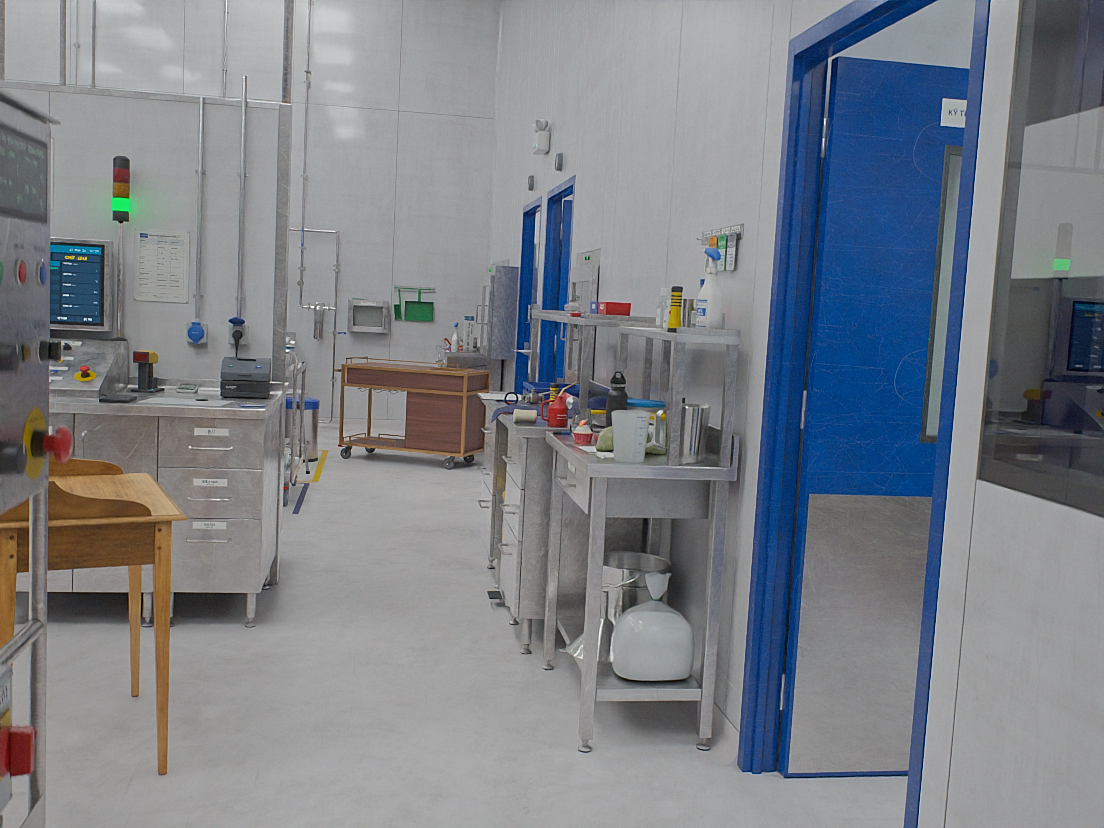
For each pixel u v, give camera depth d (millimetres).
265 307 4854
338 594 4887
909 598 3181
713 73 3755
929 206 3066
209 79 10444
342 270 10833
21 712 3374
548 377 7559
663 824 2859
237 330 4768
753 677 3185
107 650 3983
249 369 4573
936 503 2162
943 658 2118
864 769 3216
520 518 4110
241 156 4742
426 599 4881
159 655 2950
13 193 1080
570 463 3618
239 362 4613
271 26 10485
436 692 3733
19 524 2722
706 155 3802
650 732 3478
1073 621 1732
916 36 3186
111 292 4675
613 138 5365
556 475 3890
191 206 4759
